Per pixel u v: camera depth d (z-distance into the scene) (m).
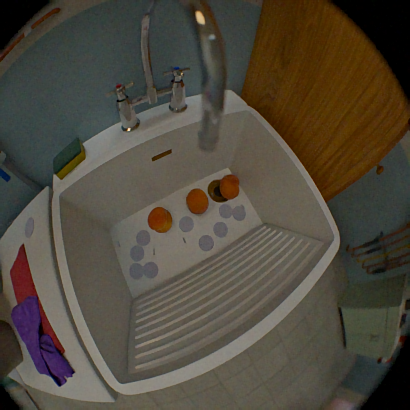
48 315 0.195
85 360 0.176
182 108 0.347
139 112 0.362
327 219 0.272
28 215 0.266
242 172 0.560
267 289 0.286
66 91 0.185
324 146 0.265
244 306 0.278
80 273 0.262
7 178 0.164
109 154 0.307
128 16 0.112
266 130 0.352
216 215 0.575
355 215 0.814
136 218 0.564
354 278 0.893
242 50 0.278
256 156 0.445
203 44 0.069
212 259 0.497
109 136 0.326
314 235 0.329
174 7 0.123
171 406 0.667
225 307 0.299
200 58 0.081
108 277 0.382
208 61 0.080
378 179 0.469
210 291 0.359
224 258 0.471
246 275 0.351
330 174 0.281
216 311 0.299
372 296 0.501
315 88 0.197
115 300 0.355
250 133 0.418
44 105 0.168
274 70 0.269
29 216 0.265
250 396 0.690
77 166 0.298
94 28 0.099
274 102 0.345
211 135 0.145
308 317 0.912
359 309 0.578
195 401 0.695
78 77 0.179
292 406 0.539
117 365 0.199
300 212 0.359
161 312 0.360
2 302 0.161
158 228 0.483
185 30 0.191
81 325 0.194
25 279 0.209
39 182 0.310
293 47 0.165
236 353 0.193
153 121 0.340
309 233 0.347
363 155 0.159
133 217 0.565
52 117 0.208
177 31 0.189
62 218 0.267
